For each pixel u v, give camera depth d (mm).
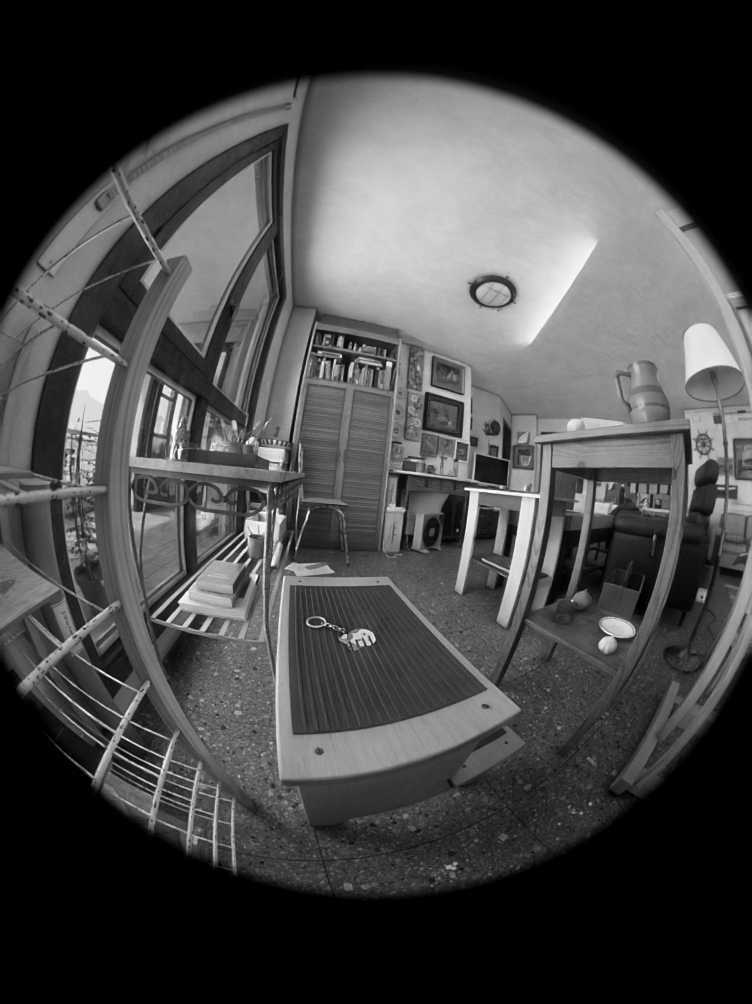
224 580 572
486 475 3213
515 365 2616
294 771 80
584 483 3587
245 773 191
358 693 183
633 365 285
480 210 692
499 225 766
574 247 645
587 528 628
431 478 2470
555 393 3017
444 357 2833
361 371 2137
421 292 1698
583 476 608
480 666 692
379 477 2229
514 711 141
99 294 117
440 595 1367
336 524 2130
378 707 166
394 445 2441
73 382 150
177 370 535
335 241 1144
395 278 1554
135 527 1460
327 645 261
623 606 604
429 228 957
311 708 153
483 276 1307
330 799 102
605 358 1661
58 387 113
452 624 1025
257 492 450
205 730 267
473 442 3601
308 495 2066
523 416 4332
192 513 803
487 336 2172
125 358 85
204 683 428
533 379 2830
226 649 623
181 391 630
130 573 106
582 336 1538
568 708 358
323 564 1713
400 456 2462
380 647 270
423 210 803
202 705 344
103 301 138
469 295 1602
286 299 1636
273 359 1831
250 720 364
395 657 250
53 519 134
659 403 233
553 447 531
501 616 1003
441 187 583
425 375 2769
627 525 912
